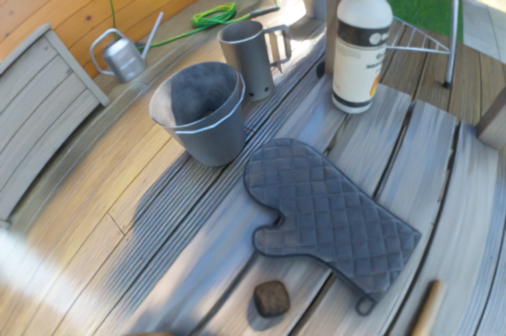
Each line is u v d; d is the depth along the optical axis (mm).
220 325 278
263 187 343
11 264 739
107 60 1073
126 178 826
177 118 727
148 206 744
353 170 354
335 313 257
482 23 938
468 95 687
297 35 1086
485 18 966
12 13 756
